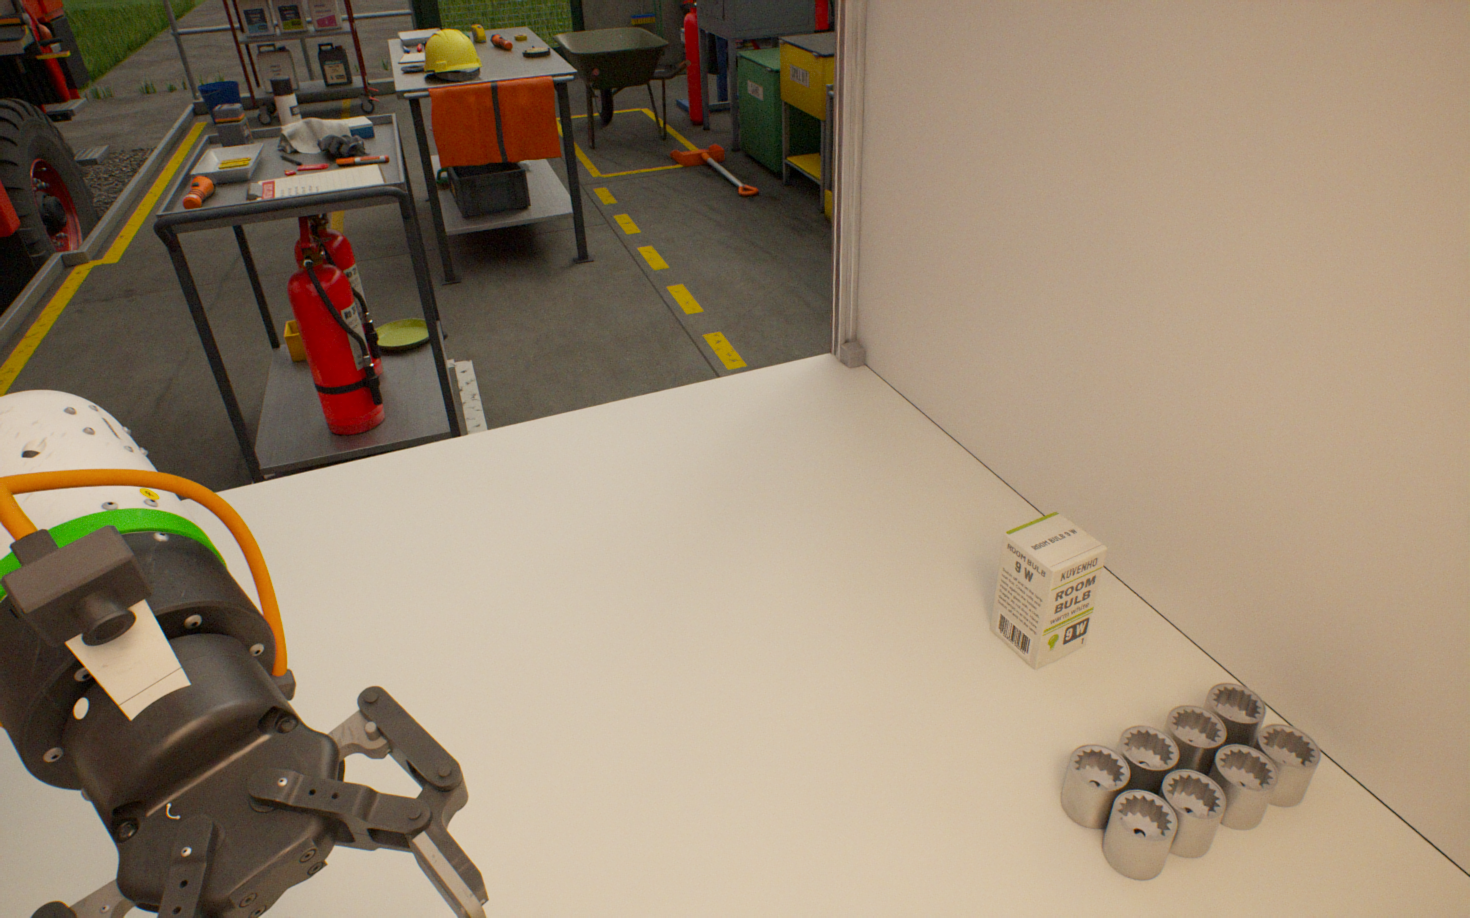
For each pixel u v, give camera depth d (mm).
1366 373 657
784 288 3796
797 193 4861
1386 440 655
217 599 387
